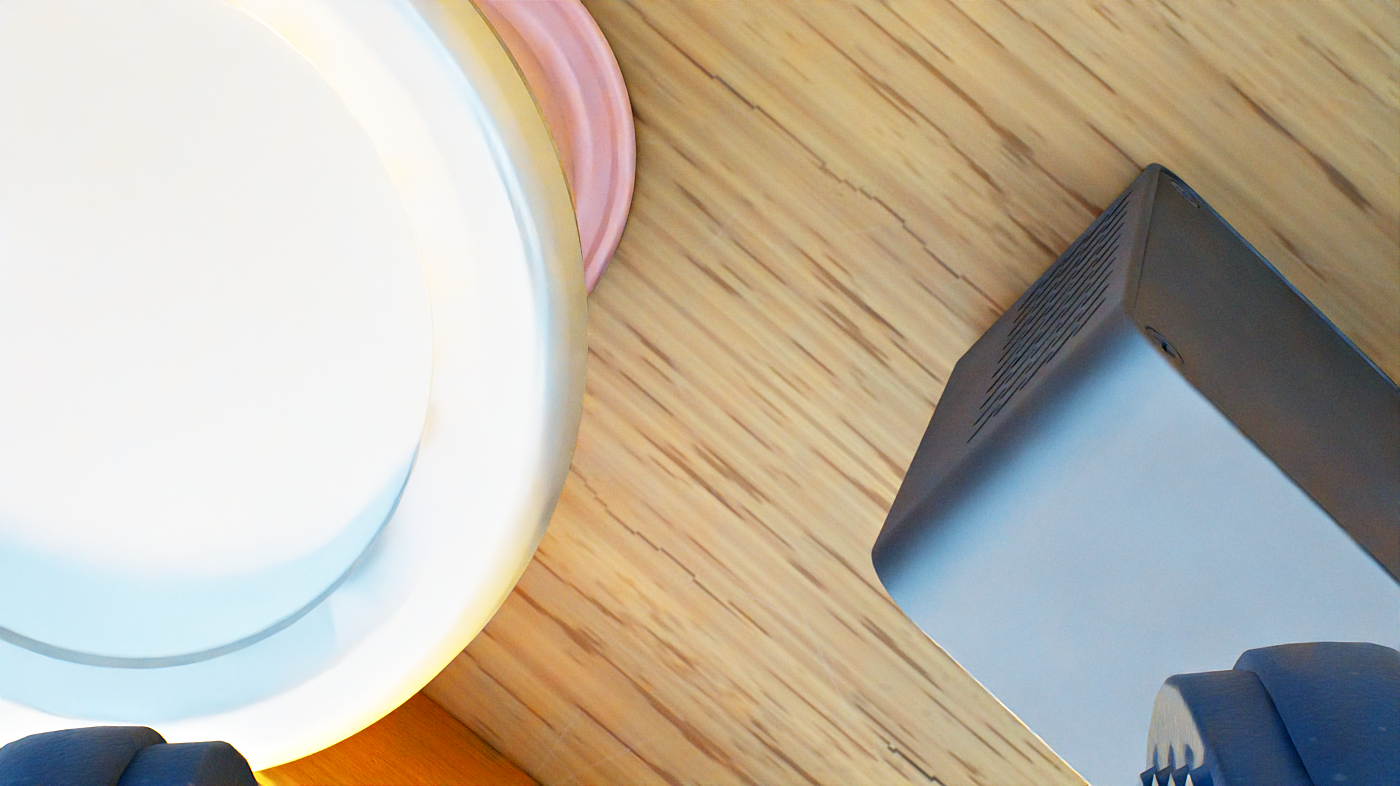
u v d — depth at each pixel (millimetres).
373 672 232
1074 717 234
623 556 331
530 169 220
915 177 311
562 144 266
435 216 221
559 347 222
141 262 230
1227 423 225
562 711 338
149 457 235
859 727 330
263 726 236
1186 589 229
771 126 314
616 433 327
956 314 315
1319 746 96
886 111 310
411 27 217
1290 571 227
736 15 311
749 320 320
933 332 316
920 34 307
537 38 312
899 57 308
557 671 337
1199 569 228
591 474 329
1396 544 237
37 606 241
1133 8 301
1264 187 303
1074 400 229
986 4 305
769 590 328
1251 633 229
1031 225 310
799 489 324
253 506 234
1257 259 302
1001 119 308
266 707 236
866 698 329
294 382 230
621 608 333
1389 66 297
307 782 306
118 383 234
